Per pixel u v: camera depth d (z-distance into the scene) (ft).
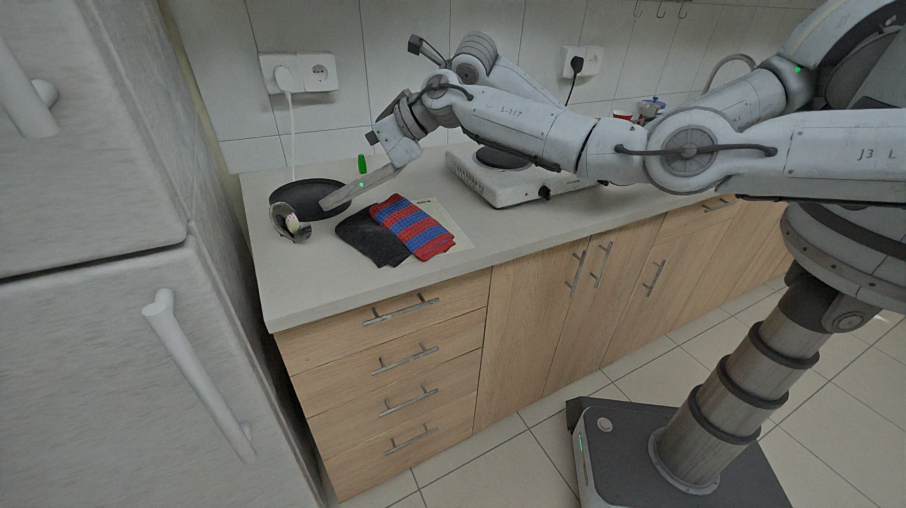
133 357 1.529
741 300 6.810
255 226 2.592
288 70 2.808
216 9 2.591
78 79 1.020
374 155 3.716
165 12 2.492
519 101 1.740
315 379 2.459
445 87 1.861
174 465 1.962
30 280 1.240
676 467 3.390
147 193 1.241
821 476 4.356
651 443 3.717
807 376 5.509
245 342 2.003
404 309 2.352
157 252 1.390
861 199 1.278
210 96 2.840
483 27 3.562
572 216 2.954
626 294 4.112
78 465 1.682
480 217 2.861
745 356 2.669
